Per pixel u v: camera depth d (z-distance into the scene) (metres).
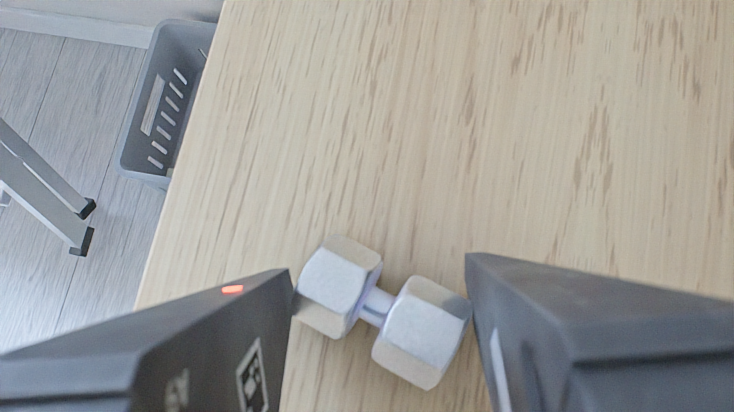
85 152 1.076
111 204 1.044
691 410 0.054
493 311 0.109
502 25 0.181
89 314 0.996
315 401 0.157
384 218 0.169
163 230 0.174
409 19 0.184
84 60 1.127
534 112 0.172
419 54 0.181
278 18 0.189
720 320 0.060
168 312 0.094
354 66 0.182
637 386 0.057
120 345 0.071
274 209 0.172
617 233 0.161
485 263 0.123
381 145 0.174
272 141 0.178
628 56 0.174
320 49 0.185
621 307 0.067
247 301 0.112
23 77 1.131
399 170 0.172
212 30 0.925
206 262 0.170
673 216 0.161
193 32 0.945
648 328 0.060
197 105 0.184
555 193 0.166
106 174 1.060
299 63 0.184
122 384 0.062
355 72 0.181
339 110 0.179
